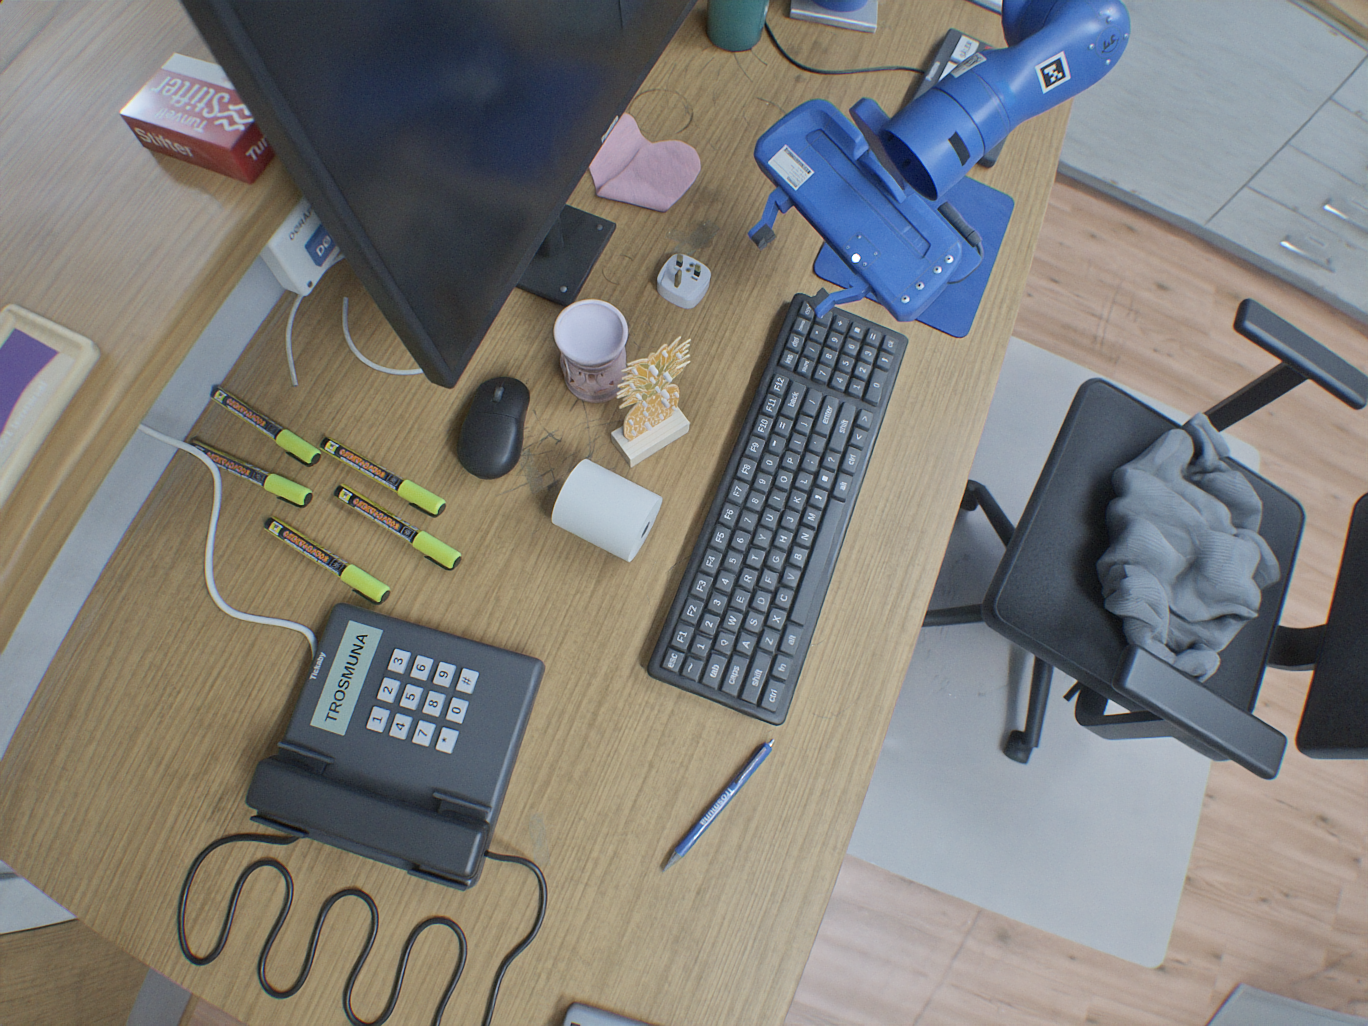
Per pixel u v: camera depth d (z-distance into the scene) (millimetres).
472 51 403
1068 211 1834
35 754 612
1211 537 967
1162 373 1705
